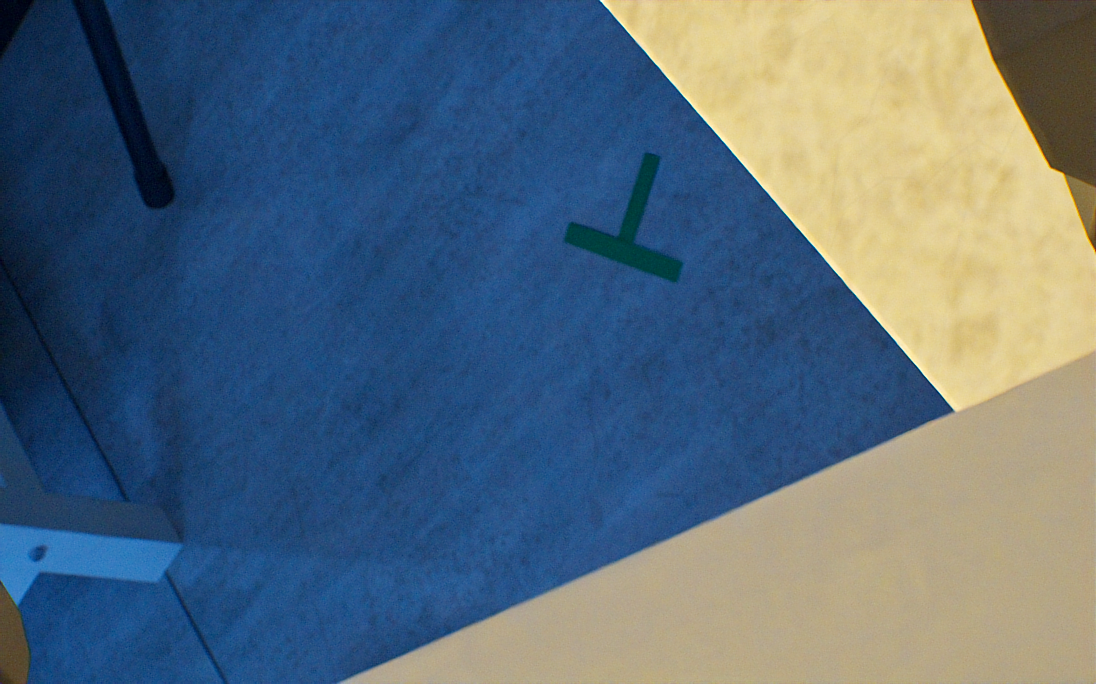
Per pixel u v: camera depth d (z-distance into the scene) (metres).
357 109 1.473
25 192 1.717
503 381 1.350
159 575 1.538
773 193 0.262
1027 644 0.065
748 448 1.220
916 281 0.247
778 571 0.073
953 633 0.067
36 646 1.626
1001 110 0.242
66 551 1.475
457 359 1.378
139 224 1.613
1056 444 0.070
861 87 0.255
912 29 0.252
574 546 1.293
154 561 1.525
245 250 1.529
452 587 1.354
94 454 1.611
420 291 1.408
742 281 1.239
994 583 0.067
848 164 0.255
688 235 1.270
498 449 1.344
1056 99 0.104
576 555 1.291
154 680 1.530
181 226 1.580
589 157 1.329
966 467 0.072
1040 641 0.065
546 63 1.364
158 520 1.533
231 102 1.562
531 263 1.348
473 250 1.382
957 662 0.066
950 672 0.066
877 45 0.255
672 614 0.074
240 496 1.496
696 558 0.076
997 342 0.239
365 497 1.415
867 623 0.069
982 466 0.071
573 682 0.074
